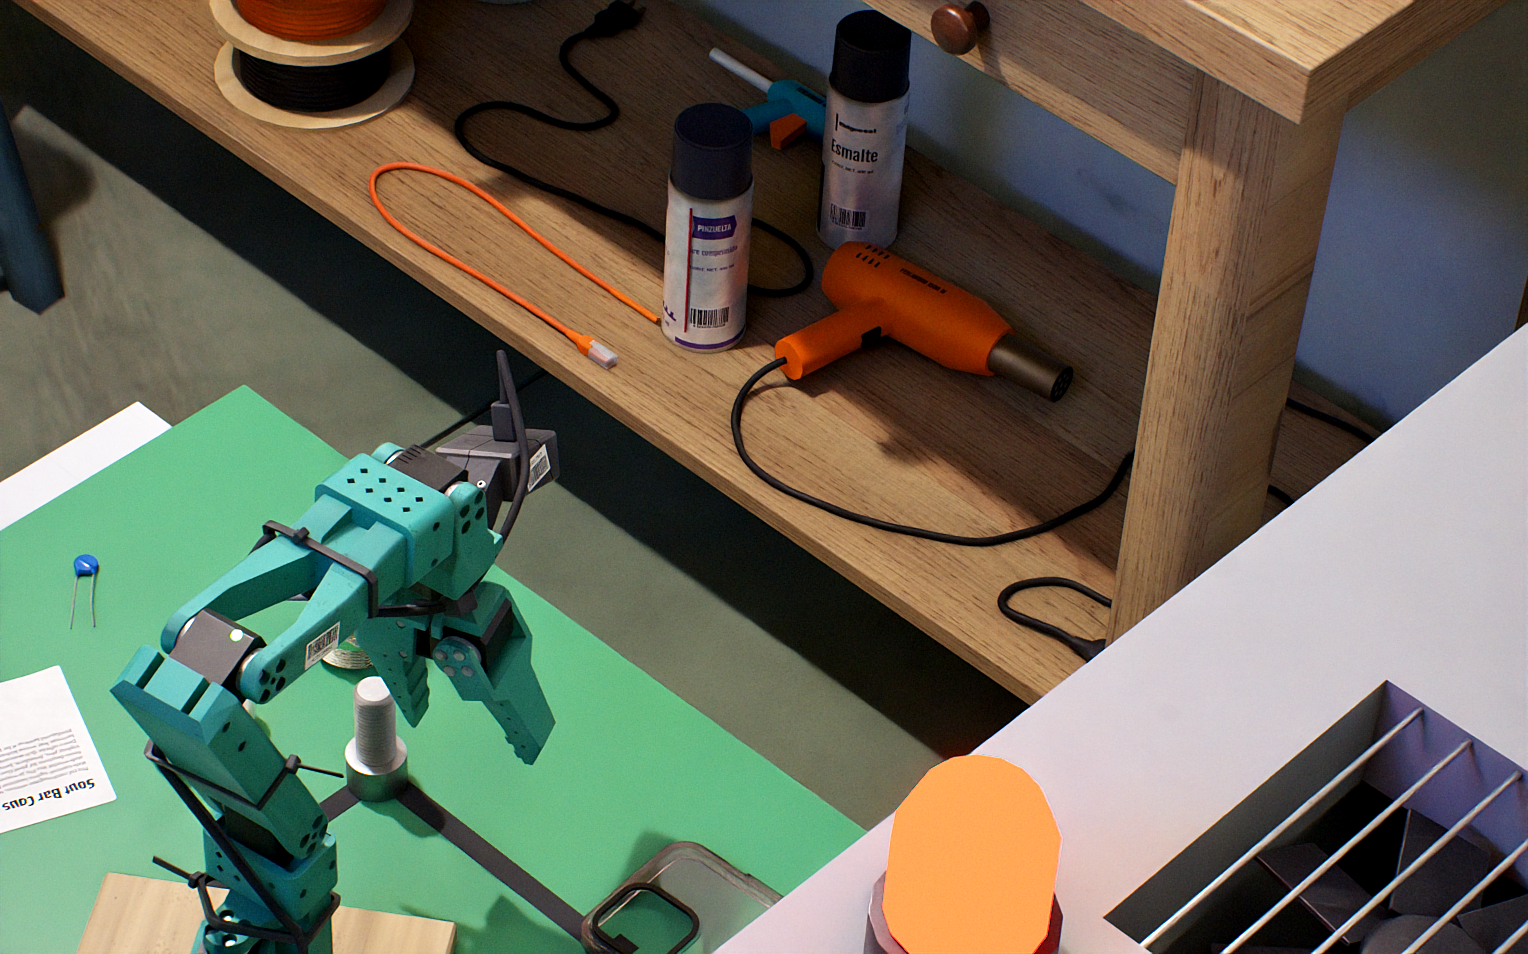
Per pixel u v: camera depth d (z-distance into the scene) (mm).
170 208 3256
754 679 2866
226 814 1583
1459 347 2888
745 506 2742
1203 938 1403
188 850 1749
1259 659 1219
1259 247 2117
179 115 3056
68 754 1789
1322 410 2837
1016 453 2780
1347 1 2027
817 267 2931
